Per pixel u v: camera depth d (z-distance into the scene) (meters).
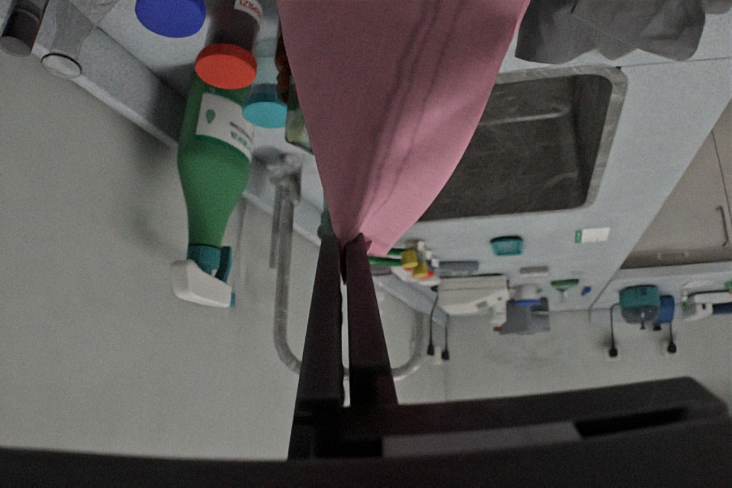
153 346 0.519
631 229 1.003
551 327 2.165
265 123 0.471
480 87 0.130
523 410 0.058
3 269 0.353
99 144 0.463
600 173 0.733
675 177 0.737
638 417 0.056
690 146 0.633
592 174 0.741
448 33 0.129
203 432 0.585
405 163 0.124
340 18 0.136
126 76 0.466
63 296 0.410
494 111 0.947
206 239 0.474
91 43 0.420
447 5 0.130
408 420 0.057
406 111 0.124
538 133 0.951
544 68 0.490
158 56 0.481
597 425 0.056
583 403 0.059
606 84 0.546
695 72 0.472
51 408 0.382
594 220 0.954
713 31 0.409
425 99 0.125
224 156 0.483
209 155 0.472
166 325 0.544
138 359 0.495
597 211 0.903
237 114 0.505
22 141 0.376
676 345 1.925
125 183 0.497
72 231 0.426
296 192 0.689
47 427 0.375
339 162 0.124
